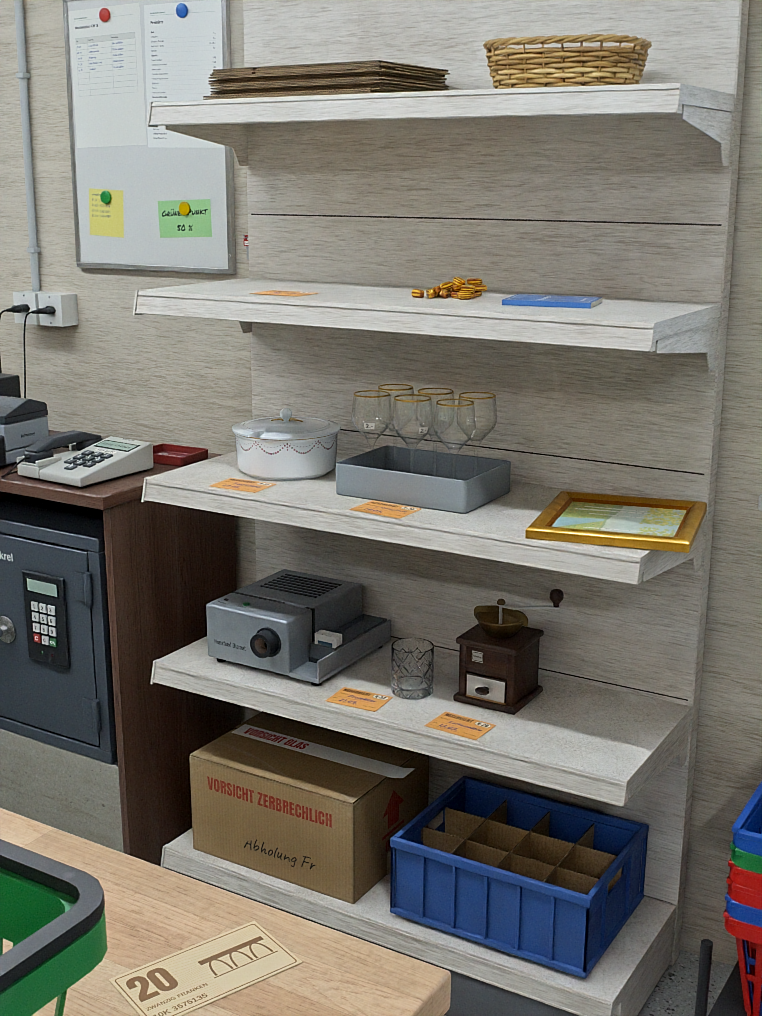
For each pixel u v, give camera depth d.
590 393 2.267
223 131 2.460
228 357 2.762
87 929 0.615
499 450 2.390
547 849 2.380
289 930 1.000
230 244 2.672
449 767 2.616
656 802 2.382
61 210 2.922
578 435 2.298
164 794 2.737
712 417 2.160
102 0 2.709
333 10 2.364
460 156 2.296
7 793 2.840
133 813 2.653
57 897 0.645
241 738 2.625
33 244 2.966
